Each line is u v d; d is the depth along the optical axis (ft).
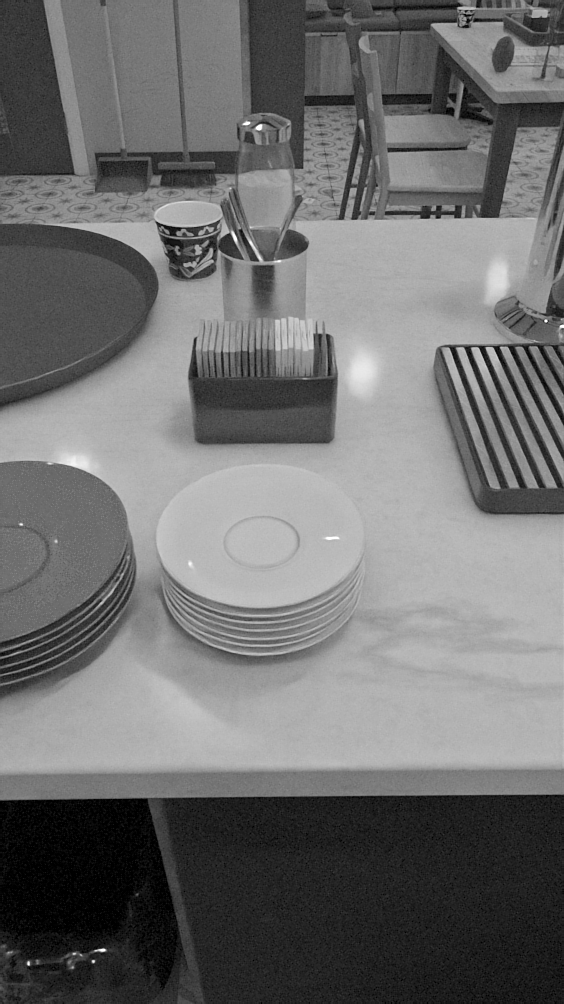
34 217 11.378
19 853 2.401
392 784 1.194
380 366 2.075
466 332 2.217
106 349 2.041
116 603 1.316
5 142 12.527
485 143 14.020
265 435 1.784
